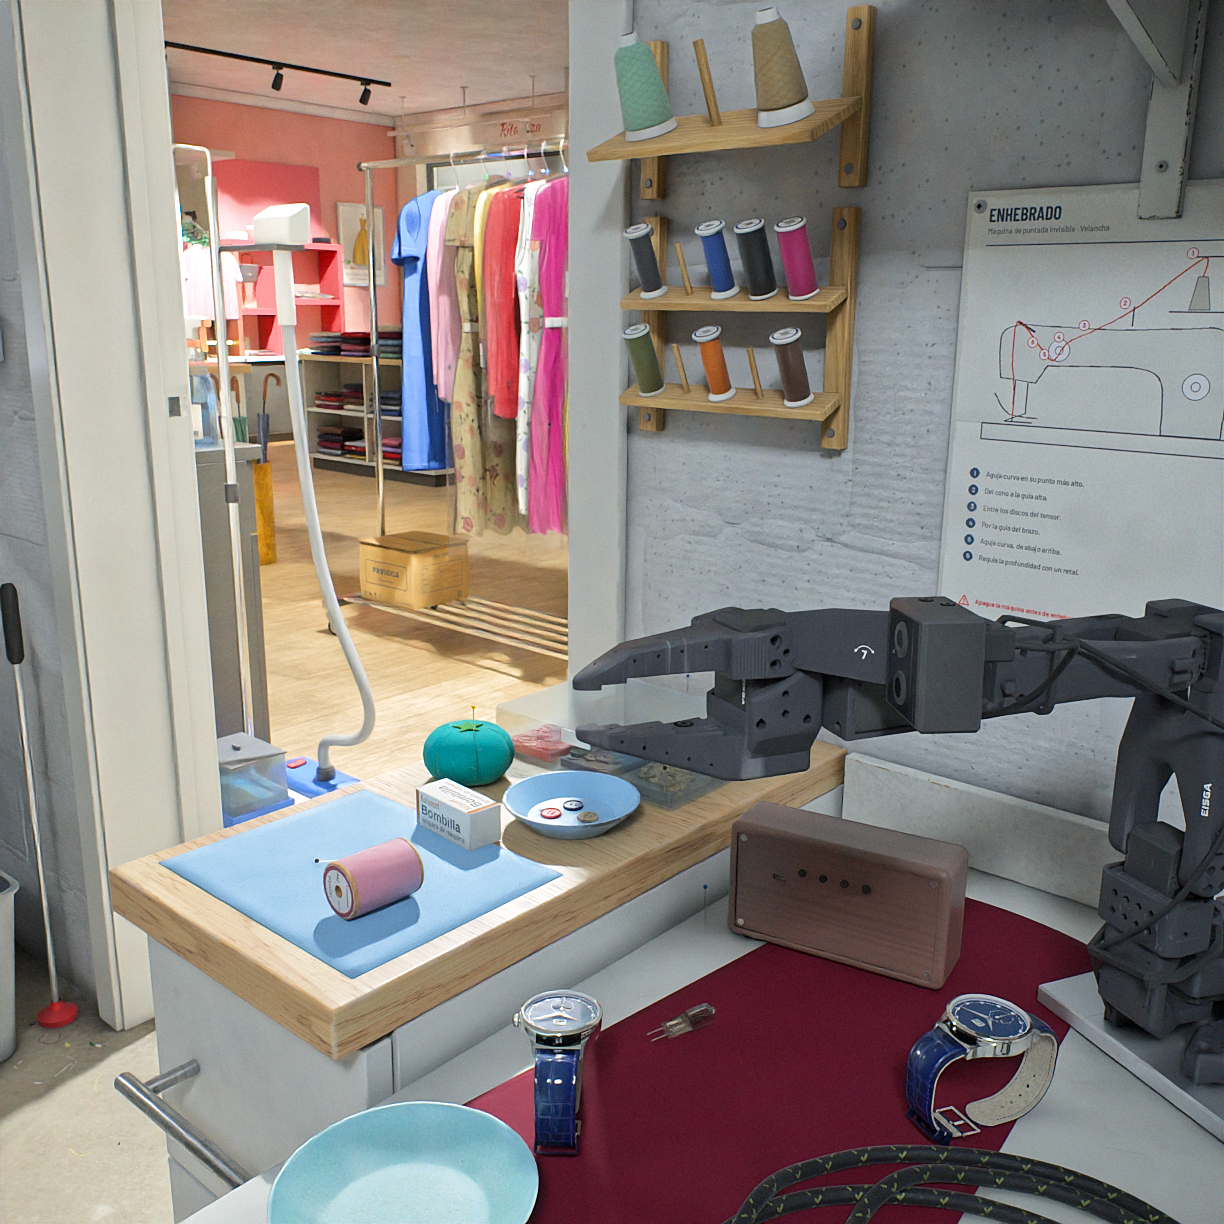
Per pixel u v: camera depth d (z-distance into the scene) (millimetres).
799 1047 669
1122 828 632
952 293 838
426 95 10211
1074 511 804
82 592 1838
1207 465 744
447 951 651
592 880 736
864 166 858
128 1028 2027
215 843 776
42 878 1986
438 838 787
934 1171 556
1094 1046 674
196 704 2021
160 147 1813
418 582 4278
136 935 2009
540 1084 561
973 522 852
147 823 1989
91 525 1831
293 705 3668
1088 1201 547
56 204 1713
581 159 1019
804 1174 560
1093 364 778
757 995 719
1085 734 830
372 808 833
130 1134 1771
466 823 766
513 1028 684
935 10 810
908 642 428
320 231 11036
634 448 1054
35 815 1958
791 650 474
